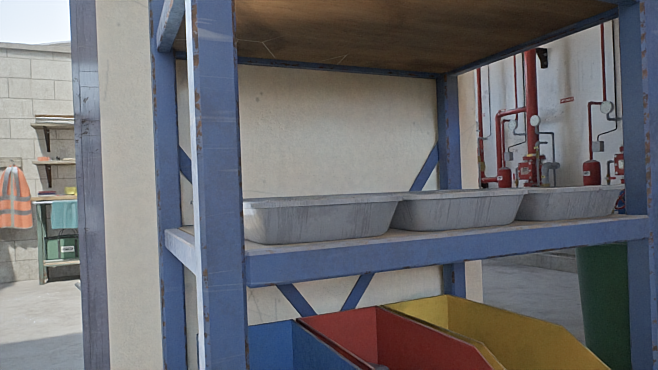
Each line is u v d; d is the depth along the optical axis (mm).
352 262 420
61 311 3466
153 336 764
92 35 876
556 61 4828
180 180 785
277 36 700
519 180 5328
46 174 5003
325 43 742
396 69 922
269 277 388
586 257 1942
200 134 367
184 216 787
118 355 743
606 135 4369
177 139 738
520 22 681
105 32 741
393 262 438
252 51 769
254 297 835
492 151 5690
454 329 933
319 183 891
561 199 562
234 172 377
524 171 4803
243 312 378
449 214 495
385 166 952
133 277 753
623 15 621
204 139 367
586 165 4190
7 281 4845
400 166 967
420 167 988
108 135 741
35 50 4964
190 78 382
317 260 406
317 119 891
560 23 692
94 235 873
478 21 669
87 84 872
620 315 1843
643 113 602
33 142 4957
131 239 753
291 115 869
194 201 387
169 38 666
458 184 967
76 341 2713
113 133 744
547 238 522
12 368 2311
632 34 611
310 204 420
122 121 750
